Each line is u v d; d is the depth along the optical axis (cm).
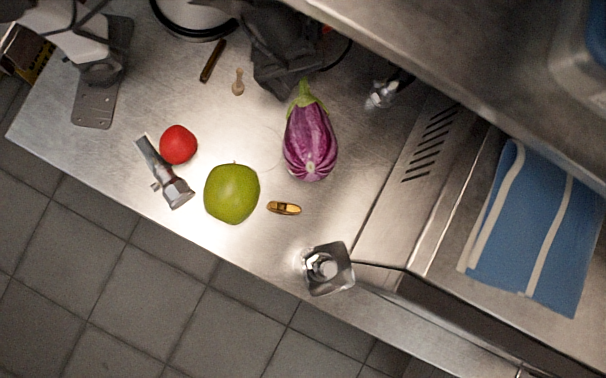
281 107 90.8
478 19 46.9
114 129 86.8
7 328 164.5
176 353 171.6
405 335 90.4
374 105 93.0
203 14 81.8
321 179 90.7
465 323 62.1
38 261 168.0
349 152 91.7
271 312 176.8
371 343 180.3
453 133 68.8
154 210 86.6
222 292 175.2
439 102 83.1
